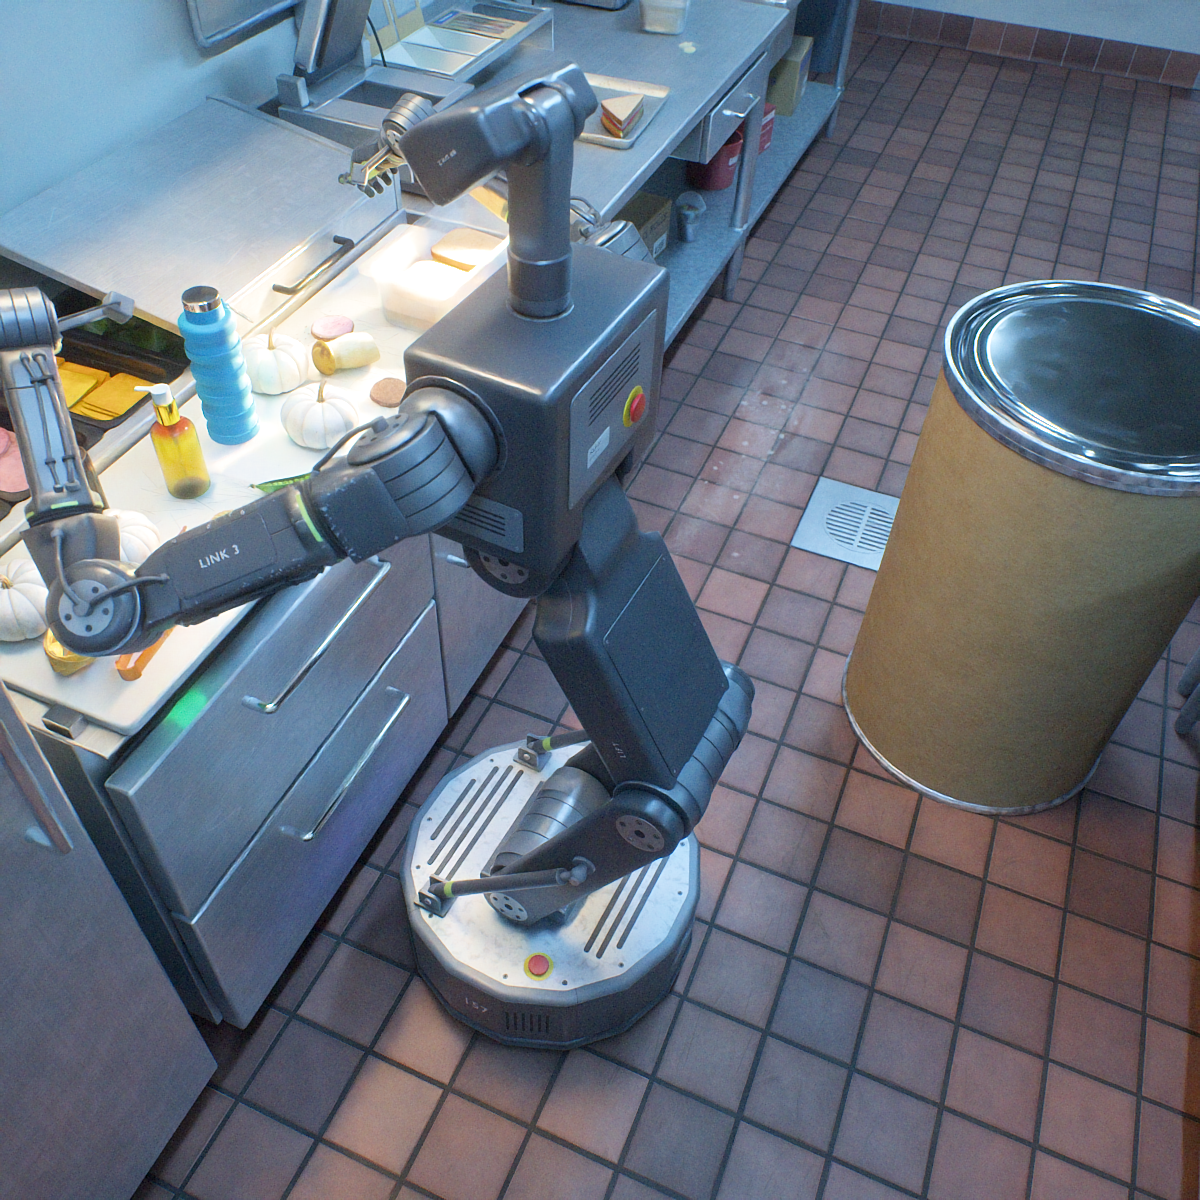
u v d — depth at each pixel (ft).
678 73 8.733
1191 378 5.858
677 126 8.004
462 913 5.850
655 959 5.708
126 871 4.706
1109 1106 6.030
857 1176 5.741
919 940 6.693
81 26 5.952
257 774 4.998
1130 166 14.701
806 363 11.119
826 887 6.930
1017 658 6.326
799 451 10.090
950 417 5.955
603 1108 5.946
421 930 5.782
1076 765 7.115
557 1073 6.076
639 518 9.366
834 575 8.942
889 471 9.922
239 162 6.293
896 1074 6.119
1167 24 16.364
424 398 3.373
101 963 4.253
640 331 3.753
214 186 6.090
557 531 3.718
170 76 6.653
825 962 6.575
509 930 5.789
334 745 5.661
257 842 5.201
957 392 5.784
